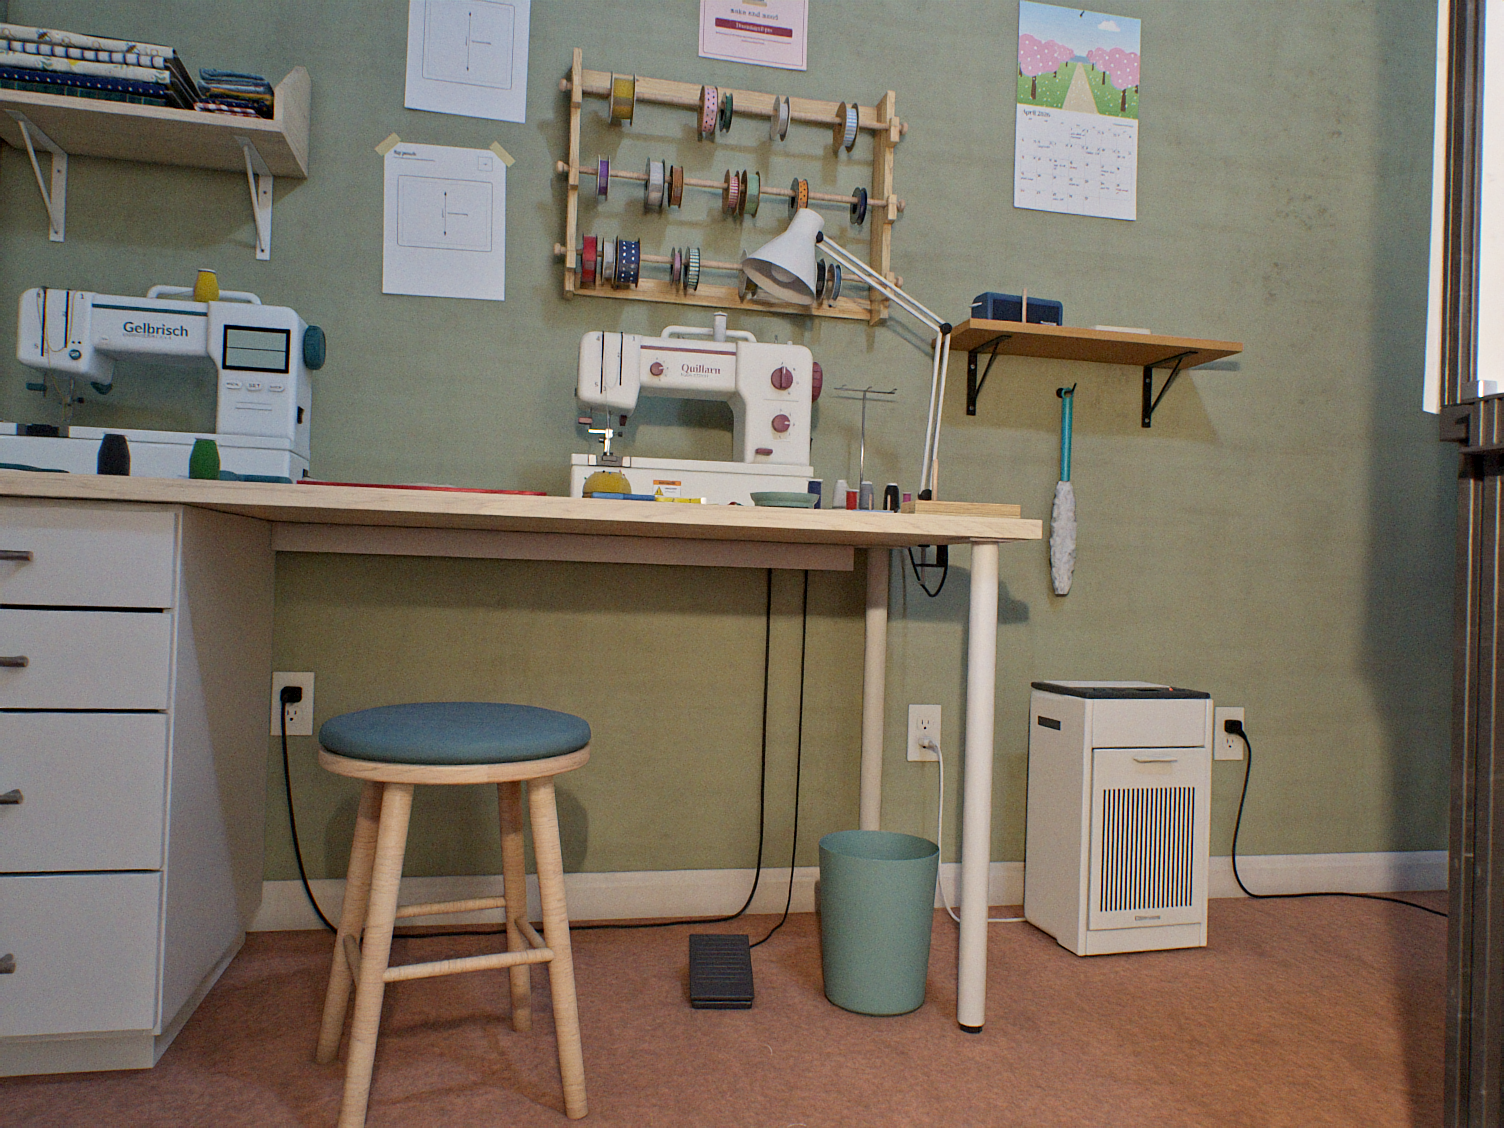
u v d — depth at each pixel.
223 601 1.536
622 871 2.029
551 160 2.012
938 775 2.166
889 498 1.962
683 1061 1.432
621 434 1.761
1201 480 2.299
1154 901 1.910
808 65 2.120
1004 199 2.207
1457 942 0.902
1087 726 1.881
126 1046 1.357
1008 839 2.198
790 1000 1.651
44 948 1.281
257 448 1.589
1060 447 2.229
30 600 1.281
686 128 2.067
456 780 1.191
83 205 1.842
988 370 2.196
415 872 1.950
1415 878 2.390
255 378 1.607
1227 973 1.833
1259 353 2.332
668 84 2.045
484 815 1.976
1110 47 2.256
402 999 1.606
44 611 1.284
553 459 2.008
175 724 1.338
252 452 1.583
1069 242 2.237
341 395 1.929
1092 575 2.242
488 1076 1.372
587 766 2.017
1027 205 2.212
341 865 1.923
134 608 1.792
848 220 2.135
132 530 1.305
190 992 1.445
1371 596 2.387
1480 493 0.906
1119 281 2.261
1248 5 2.332
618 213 2.038
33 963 1.279
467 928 1.931
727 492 1.717
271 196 1.903
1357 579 2.380
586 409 1.793
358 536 1.843
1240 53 2.327
